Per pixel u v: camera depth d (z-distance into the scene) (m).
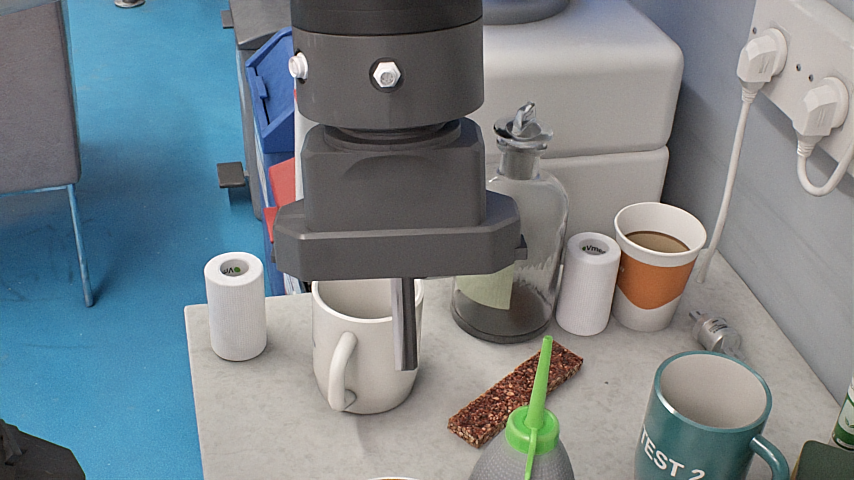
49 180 1.833
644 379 0.813
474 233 0.487
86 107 2.720
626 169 0.940
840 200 0.786
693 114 1.006
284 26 2.058
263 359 0.809
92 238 2.227
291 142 1.739
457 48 0.449
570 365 0.807
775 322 0.882
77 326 1.981
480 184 0.483
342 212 0.484
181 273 2.143
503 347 0.837
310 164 0.476
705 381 0.713
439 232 0.487
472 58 0.460
